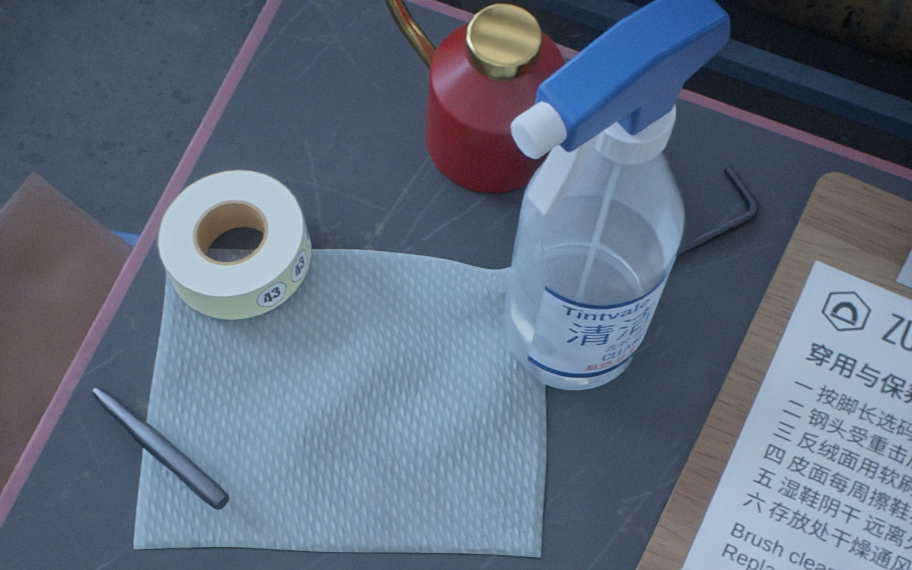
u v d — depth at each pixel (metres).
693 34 0.584
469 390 0.809
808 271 0.842
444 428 0.803
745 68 1.785
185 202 0.826
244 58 0.891
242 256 0.843
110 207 1.897
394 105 0.878
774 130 0.879
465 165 0.837
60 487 0.796
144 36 1.985
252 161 0.864
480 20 0.782
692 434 0.811
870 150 1.940
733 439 0.807
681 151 0.870
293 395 0.811
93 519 0.790
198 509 0.792
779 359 0.822
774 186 0.863
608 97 0.577
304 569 0.782
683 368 0.824
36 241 1.339
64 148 1.926
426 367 0.816
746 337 0.827
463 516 0.792
